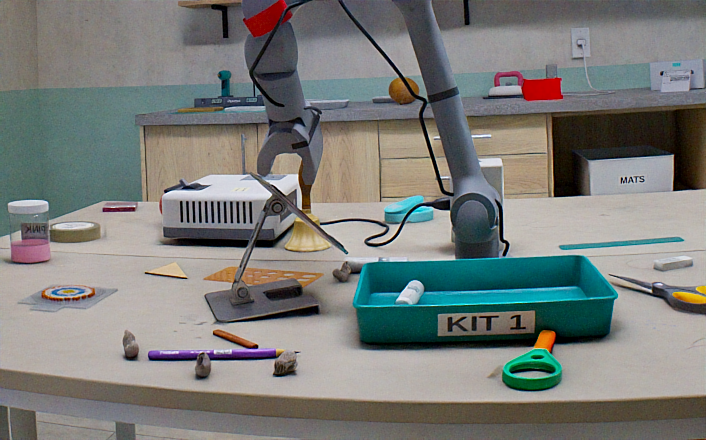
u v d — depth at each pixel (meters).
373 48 3.638
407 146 3.018
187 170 3.265
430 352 0.896
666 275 1.092
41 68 4.117
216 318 1.075
